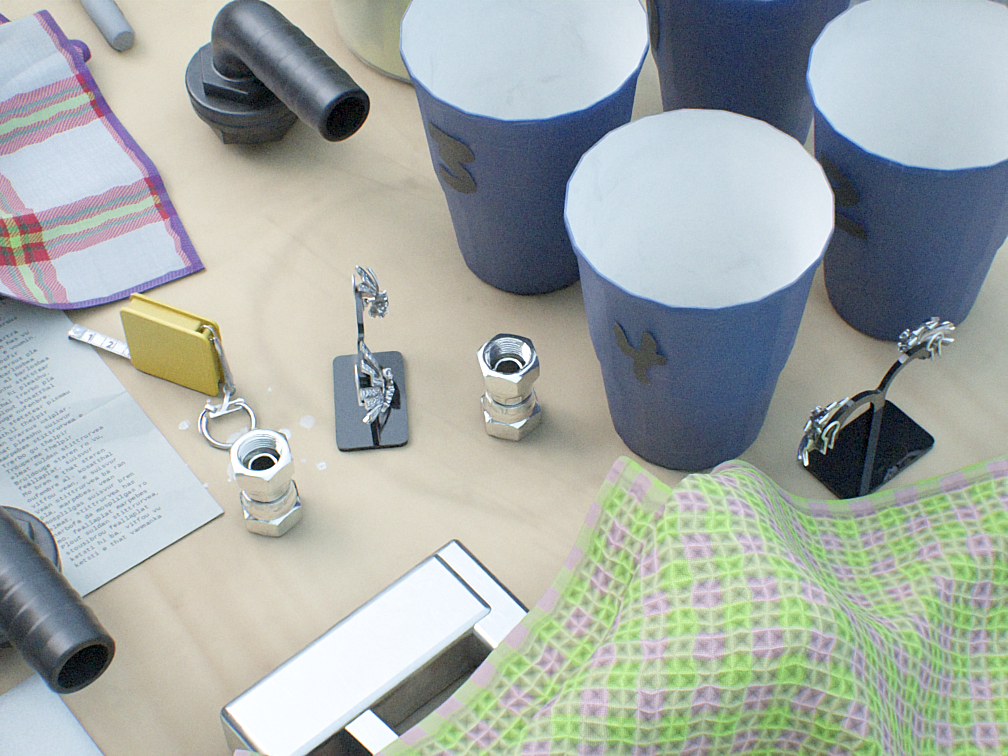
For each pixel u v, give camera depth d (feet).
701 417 2.539
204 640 2.533
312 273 2.891
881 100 2.737
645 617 2.228
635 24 2.641
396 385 2.753
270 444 2.571
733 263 2.655
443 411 2.735
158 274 2.891
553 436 2.704
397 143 3.041
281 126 3.002
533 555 2.591
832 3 2.697
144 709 2.477
